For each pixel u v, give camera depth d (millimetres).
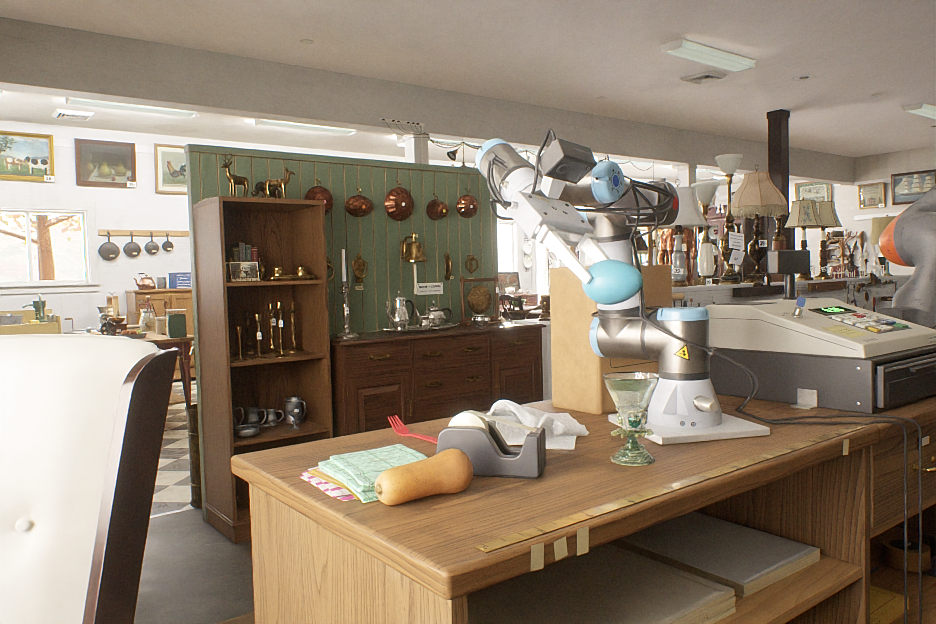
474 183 4592
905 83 8297
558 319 1515
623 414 1071
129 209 8799
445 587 698
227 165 3332
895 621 1568
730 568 1248
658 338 1271
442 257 4451
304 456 1168
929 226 2126
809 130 11011
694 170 10867
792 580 1244
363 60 6825
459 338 3992
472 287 4476
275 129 8877
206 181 3566
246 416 3584
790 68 7528
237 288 3658
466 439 1021
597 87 8076
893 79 8100
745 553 1312
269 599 1134
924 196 2251
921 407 1419
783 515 1411
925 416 1389
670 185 1238
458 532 802
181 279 8864
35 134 8110
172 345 5938
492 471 1012
